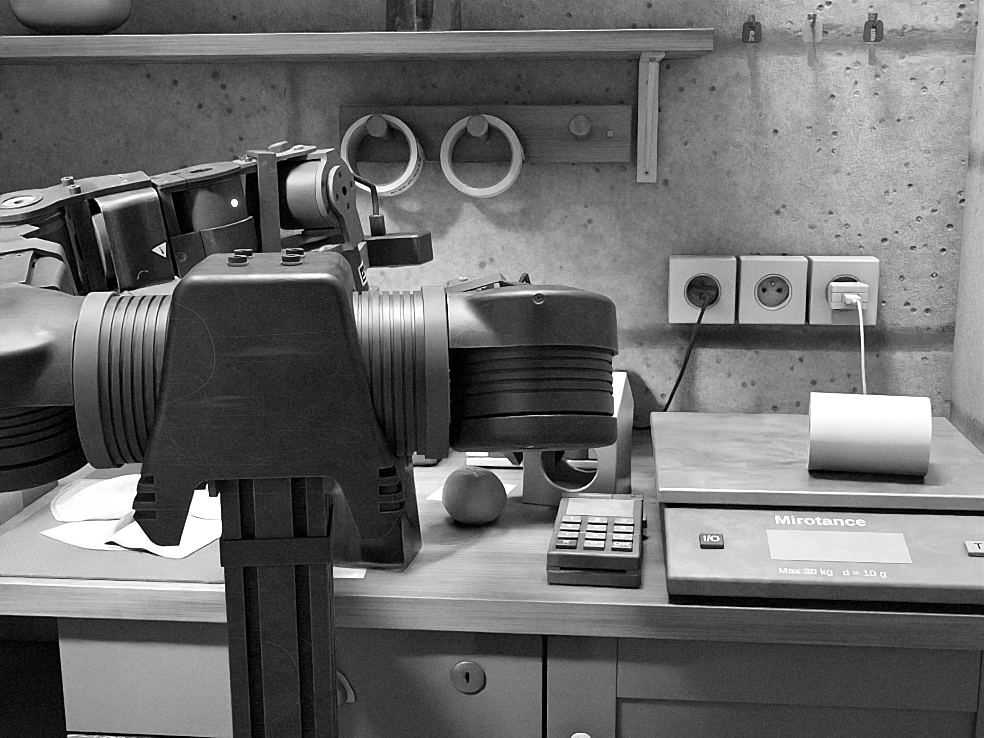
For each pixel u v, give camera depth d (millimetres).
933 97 1490
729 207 1541
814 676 1049
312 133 1573
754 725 1068
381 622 1056
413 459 1416
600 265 1572
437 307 705
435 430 701
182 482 686
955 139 1497
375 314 703
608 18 1508
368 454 691
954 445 1240
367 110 1529
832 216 1530
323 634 738
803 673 1049
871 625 1013
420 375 691
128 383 678
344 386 682
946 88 1487
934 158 1504
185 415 678
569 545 1072
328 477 701
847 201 1524
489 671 1077
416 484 1357
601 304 717
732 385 1587
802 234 1538
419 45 1294
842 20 1483
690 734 1076
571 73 1526
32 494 1300
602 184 1551
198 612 1070
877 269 1492
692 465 1177
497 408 699
